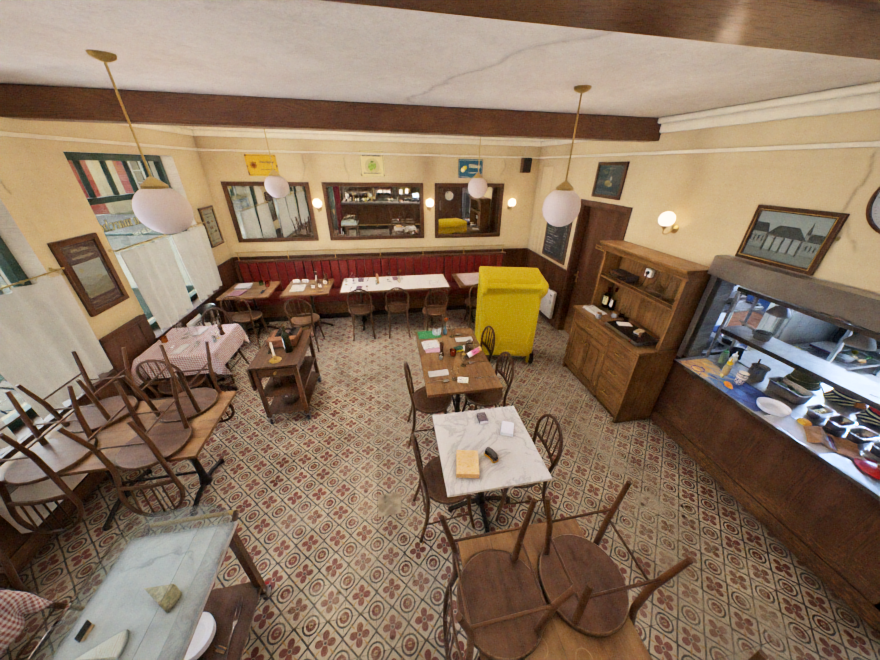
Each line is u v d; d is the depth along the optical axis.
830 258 2.005
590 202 4.274
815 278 2.066
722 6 0.543
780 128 2.204
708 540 2.383
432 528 2.429
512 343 4.269
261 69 1.710
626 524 2.480
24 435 2.235
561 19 0.601
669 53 1.364
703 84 1.847
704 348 3.143
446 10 0.574
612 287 3.932
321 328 5.338
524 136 2.920
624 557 2.269
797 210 2.124
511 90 2.078
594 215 4.394
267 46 1.368
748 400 2.479
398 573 2.157
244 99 2.406
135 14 1.090
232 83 2.028
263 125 2.503
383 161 5.110
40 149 2.473
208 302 4.577
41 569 2.144
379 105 2.586
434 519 2.490
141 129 3.543
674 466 2.972
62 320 2.442
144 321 3.373
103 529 2.363
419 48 1.359
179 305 3.834
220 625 1.740
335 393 3.835
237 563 2.195
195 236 4.270
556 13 0.578
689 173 2.881
